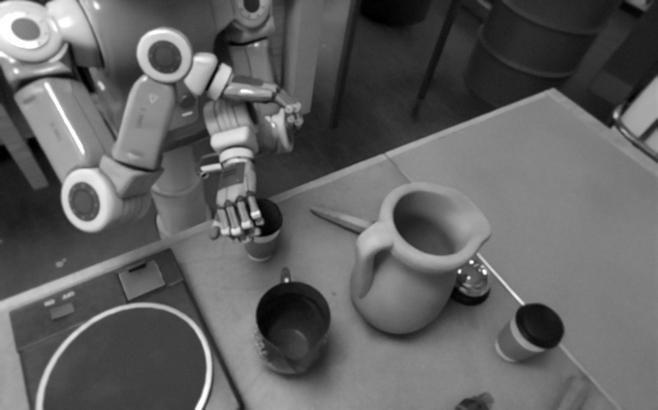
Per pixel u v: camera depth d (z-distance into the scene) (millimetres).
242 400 541
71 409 494
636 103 1390
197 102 721
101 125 559
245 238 515
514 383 634
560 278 765
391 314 575
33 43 514
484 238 514
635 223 876
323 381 600
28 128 1774
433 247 646
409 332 663
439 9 3370
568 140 1022
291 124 540
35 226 1713
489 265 756
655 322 733
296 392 586
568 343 686
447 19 2192
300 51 2017
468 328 680
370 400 592
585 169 963
